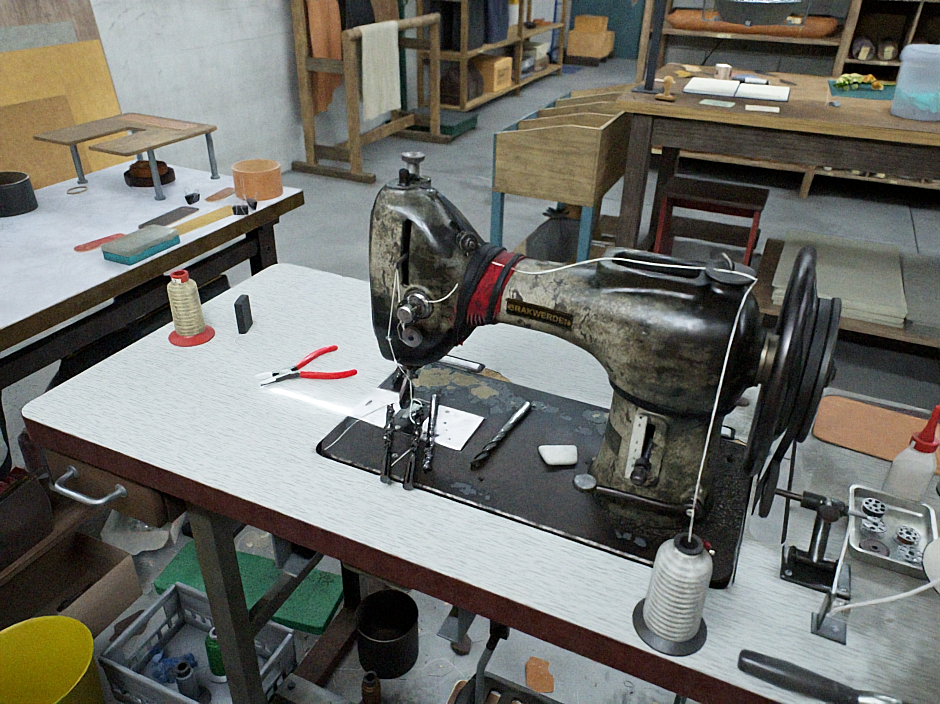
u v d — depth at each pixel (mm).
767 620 719
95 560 1687
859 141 2211
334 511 836
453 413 998
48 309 1255
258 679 1234
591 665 1534
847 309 2486
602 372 1110
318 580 1678
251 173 1710
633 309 725
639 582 756
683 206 2970
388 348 901
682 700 1162
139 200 1728
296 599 1630
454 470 897
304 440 948
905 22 4140
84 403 1009
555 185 2600
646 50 4244
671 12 4419
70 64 3004
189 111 3679
